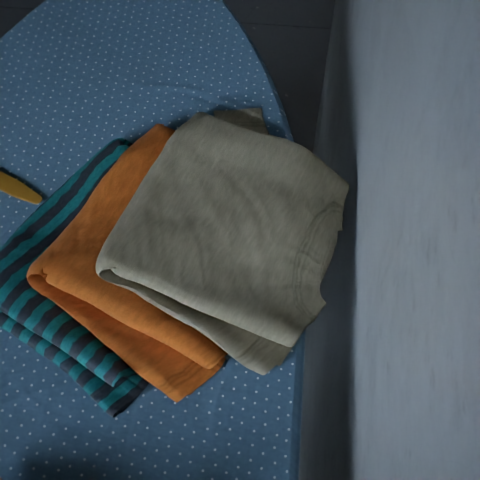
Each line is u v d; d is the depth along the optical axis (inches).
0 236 23.25
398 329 15.55
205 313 21.02
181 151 23.55
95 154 24.34
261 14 78.64
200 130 24.03
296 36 76.89
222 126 24.36
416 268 14.17
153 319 20.79
